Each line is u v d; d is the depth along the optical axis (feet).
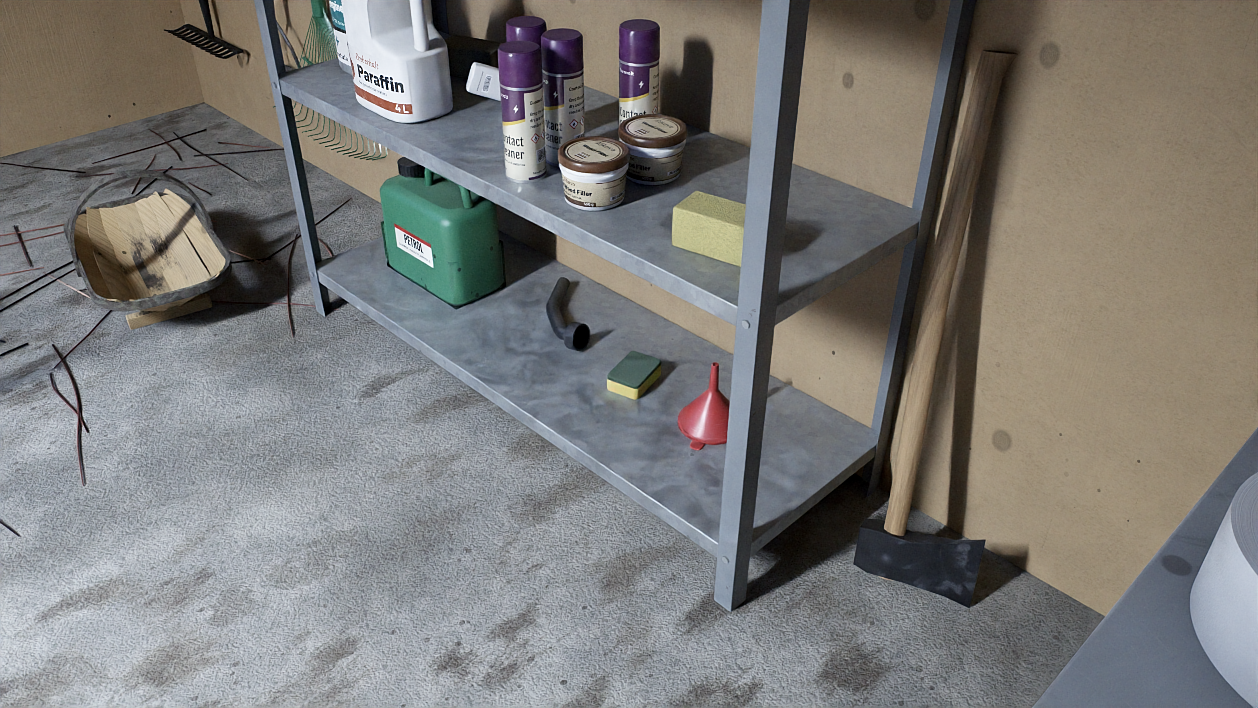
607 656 4.895
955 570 5.097
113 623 5.059
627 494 5.389
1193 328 4.201
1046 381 4.799
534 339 6.431
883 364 5.460
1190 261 4.100
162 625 5.049
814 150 5.227
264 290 7.646
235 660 4.876
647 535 5.557
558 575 5.319
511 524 5.625
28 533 5.568
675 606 5.149
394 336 7.143
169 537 5.543
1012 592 5.229
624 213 4.870
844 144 5.078
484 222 6.538
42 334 7.158
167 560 5.404
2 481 5.911
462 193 6.411
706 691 4.733
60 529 5.593
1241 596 1.221
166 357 6.931
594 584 5.268
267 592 5.223
